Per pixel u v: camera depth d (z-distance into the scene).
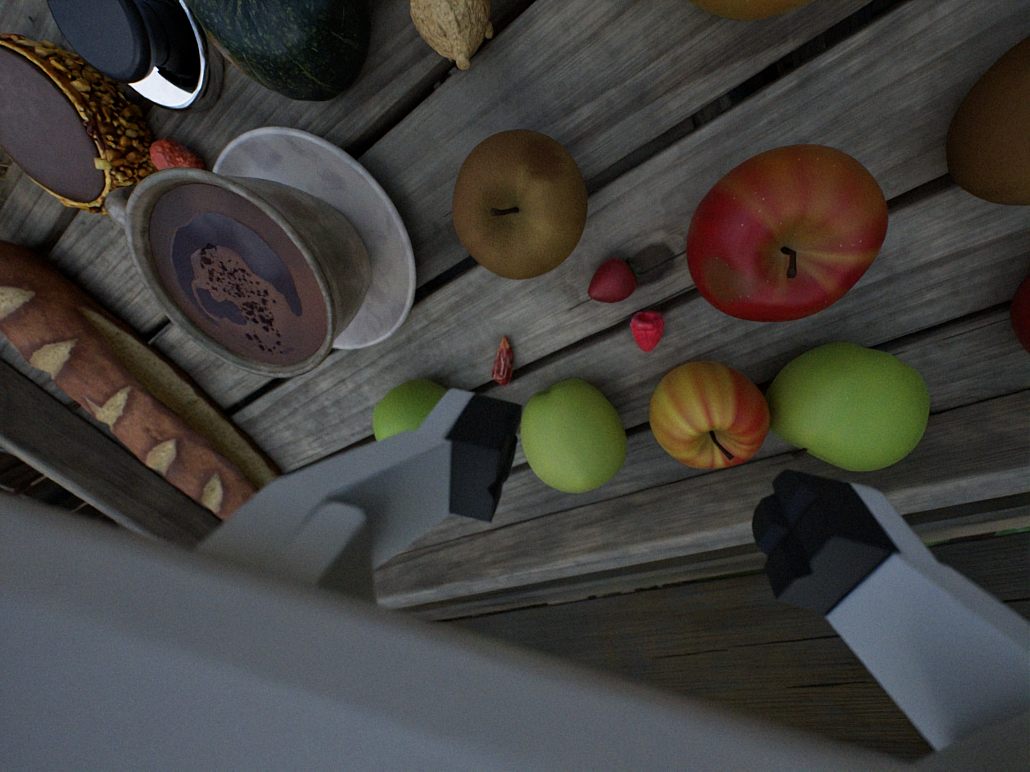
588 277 0.228
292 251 0.169
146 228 0.172
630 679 0.284
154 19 0.179
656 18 0.163
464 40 0.157
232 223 0.166
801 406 0.199
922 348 0.221
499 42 0.175
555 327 0.249
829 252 0.147
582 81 0.178
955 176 0.158
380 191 0.203
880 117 0.170
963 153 0.149
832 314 0.218
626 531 0.290
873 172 0.180
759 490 0.259
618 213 0.206
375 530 0.056
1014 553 0.231
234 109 0.207
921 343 0.220
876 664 0.057
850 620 0.060
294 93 0.171
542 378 0.272
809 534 0.060
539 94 0.184
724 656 0.266
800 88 0.168
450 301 0.250
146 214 0.168
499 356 0.259
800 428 0.200
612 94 0.179
